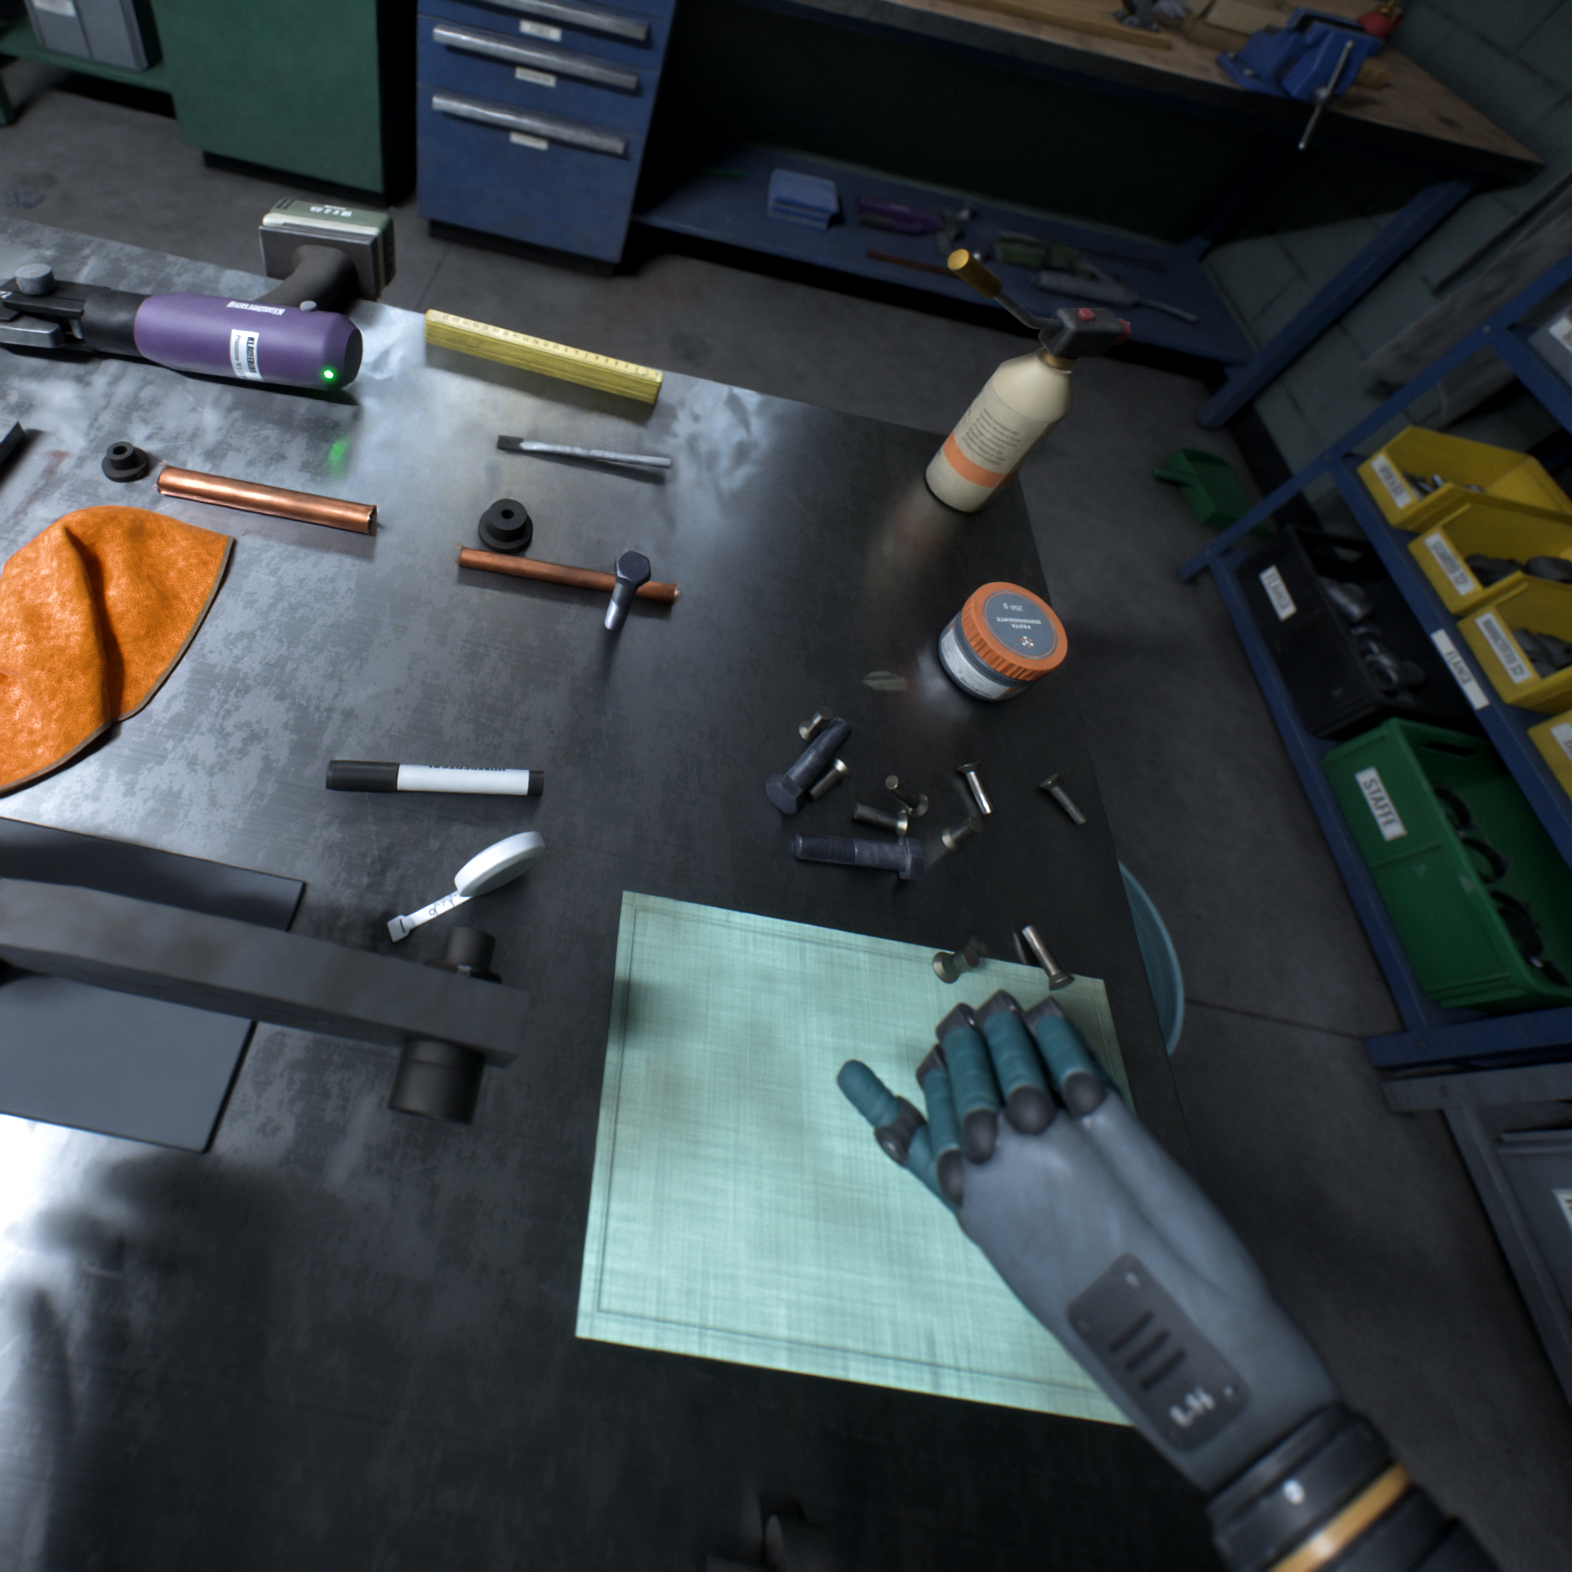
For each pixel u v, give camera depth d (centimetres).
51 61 222.6
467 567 64.1
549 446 72.9
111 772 50.1
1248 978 136.3
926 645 66.8
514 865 46.6
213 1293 36.7
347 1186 39.8
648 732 57.7
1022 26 167.6
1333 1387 24.8
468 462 71.1
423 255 226.6
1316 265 221.2
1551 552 143.6
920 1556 35.3
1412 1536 22.0
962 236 244.0
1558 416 126.0
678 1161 42.3
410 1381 36.0
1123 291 228.4
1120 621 182.9
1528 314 166.8
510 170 206.9
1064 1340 27.5
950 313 253.3
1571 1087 106.9
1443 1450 102.4
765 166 251.6
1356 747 146.1
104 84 255.8
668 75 252.6
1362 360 201.2
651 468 74.4
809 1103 44.9
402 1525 33.5
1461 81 192.4
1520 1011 124.4
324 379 68.7
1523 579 128.6
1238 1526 23.3
